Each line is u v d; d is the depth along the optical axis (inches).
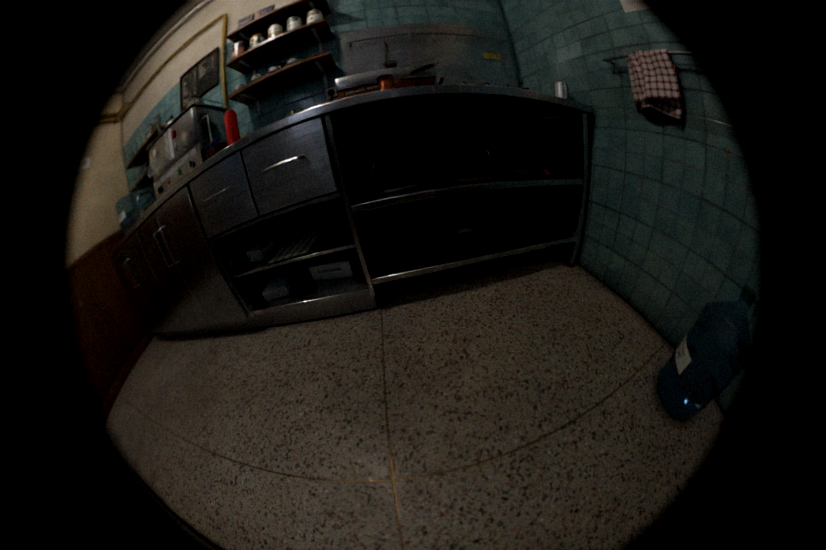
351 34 28.35
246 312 34.78
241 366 29.14
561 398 18.64
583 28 12.38
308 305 36.07
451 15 27.47
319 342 34.03
